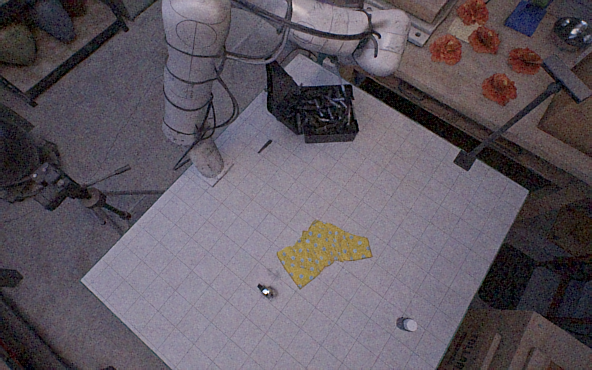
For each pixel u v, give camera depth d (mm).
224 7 411
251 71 2268
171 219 1033
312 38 476
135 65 2285
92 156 2026
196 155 908
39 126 2104
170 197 1060
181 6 385
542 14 1225
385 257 991
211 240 1009
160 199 1058
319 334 913
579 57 1148
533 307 1666
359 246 999
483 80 1141
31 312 1698
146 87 2217
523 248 1775
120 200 1922
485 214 1041
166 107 675
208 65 501
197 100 609
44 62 2142
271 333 914
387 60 517
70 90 2206
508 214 1041
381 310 937
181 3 384
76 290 1738
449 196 1063
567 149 1043
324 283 963
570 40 1192
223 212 1042
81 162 2011
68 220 1877
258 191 1068
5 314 1546
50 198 1081
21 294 1730
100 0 2492
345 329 918
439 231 1021
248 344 904
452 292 955
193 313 933
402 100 1873
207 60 484
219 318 928
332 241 976
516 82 1138
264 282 964
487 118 1084
